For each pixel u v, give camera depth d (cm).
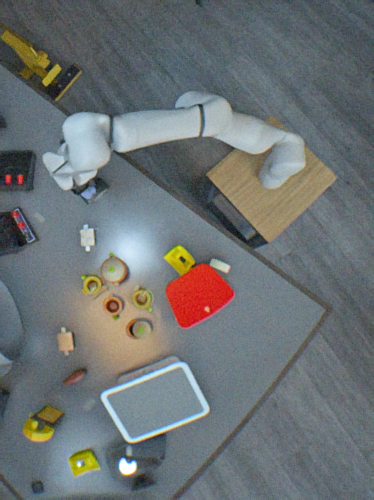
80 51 264.5
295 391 150.7
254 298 108.4
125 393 95.3
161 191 131.1
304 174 134.0
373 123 193.5
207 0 255.5
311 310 102.0
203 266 113.1
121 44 258.6
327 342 156.2
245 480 138.4
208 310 109.1
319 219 182.2
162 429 93.9
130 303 117.8
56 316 121.6
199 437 94.6
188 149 217.9
